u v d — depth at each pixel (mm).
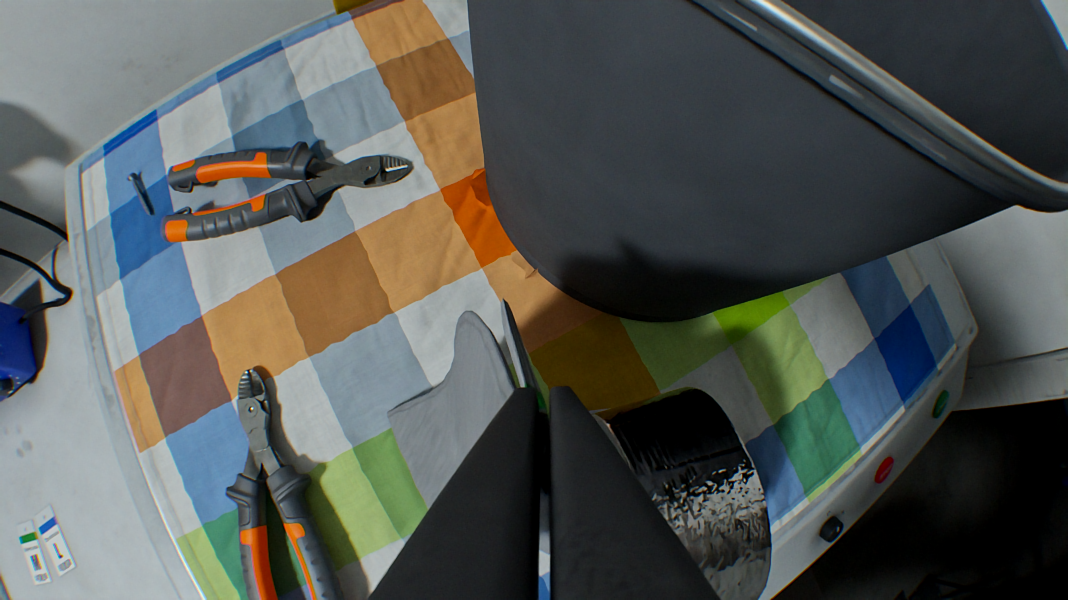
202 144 322
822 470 329
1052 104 121
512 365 318
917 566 1305
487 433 78
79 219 303
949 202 97
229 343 293
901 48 227
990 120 164
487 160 277
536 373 319
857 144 88
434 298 321
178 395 279
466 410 205
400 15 373
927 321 377
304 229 319
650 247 190
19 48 203
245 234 312
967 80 182
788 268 171
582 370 323
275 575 262
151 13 288
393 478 290
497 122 203
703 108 104
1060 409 1597
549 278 326
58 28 224
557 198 203
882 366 357
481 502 64
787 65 79
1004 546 1373
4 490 315
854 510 393
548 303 330
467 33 375
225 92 335
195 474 269
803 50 69
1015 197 73
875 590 1267
